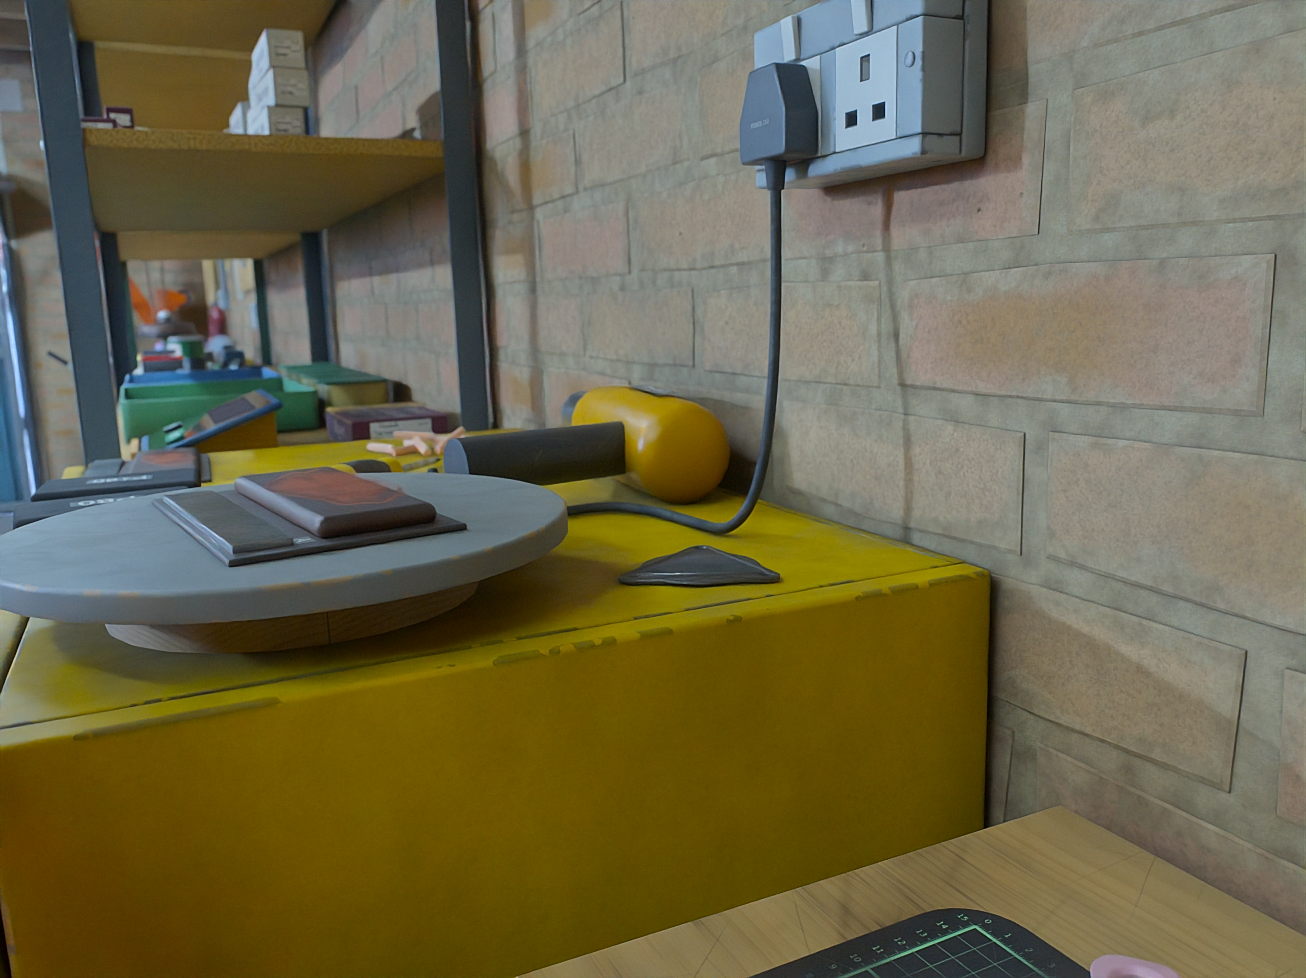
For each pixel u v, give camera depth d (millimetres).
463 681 400
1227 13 383
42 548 445
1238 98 381
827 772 484
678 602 472
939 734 512
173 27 1943
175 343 3359
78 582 386
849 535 593
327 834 385
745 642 454
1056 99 457
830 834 491
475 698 403
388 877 398
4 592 393
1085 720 476
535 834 423
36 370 5612
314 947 390
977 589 508
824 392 638
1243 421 394
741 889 473
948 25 473
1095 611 464
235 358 3162
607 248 908
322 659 410
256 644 421
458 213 1195
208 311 5746
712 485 695
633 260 866
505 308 1186
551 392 1075
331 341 2270
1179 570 423
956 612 505
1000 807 533
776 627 460
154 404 1438
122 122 1239
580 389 1000
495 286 1214
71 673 402
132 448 1223
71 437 5729
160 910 364
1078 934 385
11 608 392
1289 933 382
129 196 1479
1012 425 500
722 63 703
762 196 676
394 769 393
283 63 1150
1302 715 382
